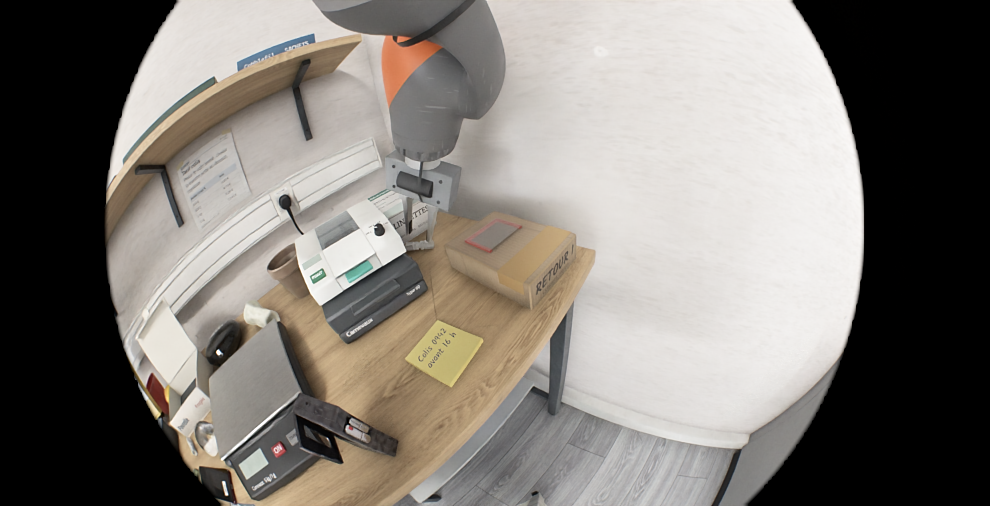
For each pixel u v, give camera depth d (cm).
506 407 77.5
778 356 19.3
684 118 25.2
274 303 43.6
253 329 35.9
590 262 39.2
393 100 27.1
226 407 13.8
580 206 45.9
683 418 50.0
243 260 45.2
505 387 24.3
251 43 30.3
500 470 66.3
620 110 31.7
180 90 15.9
